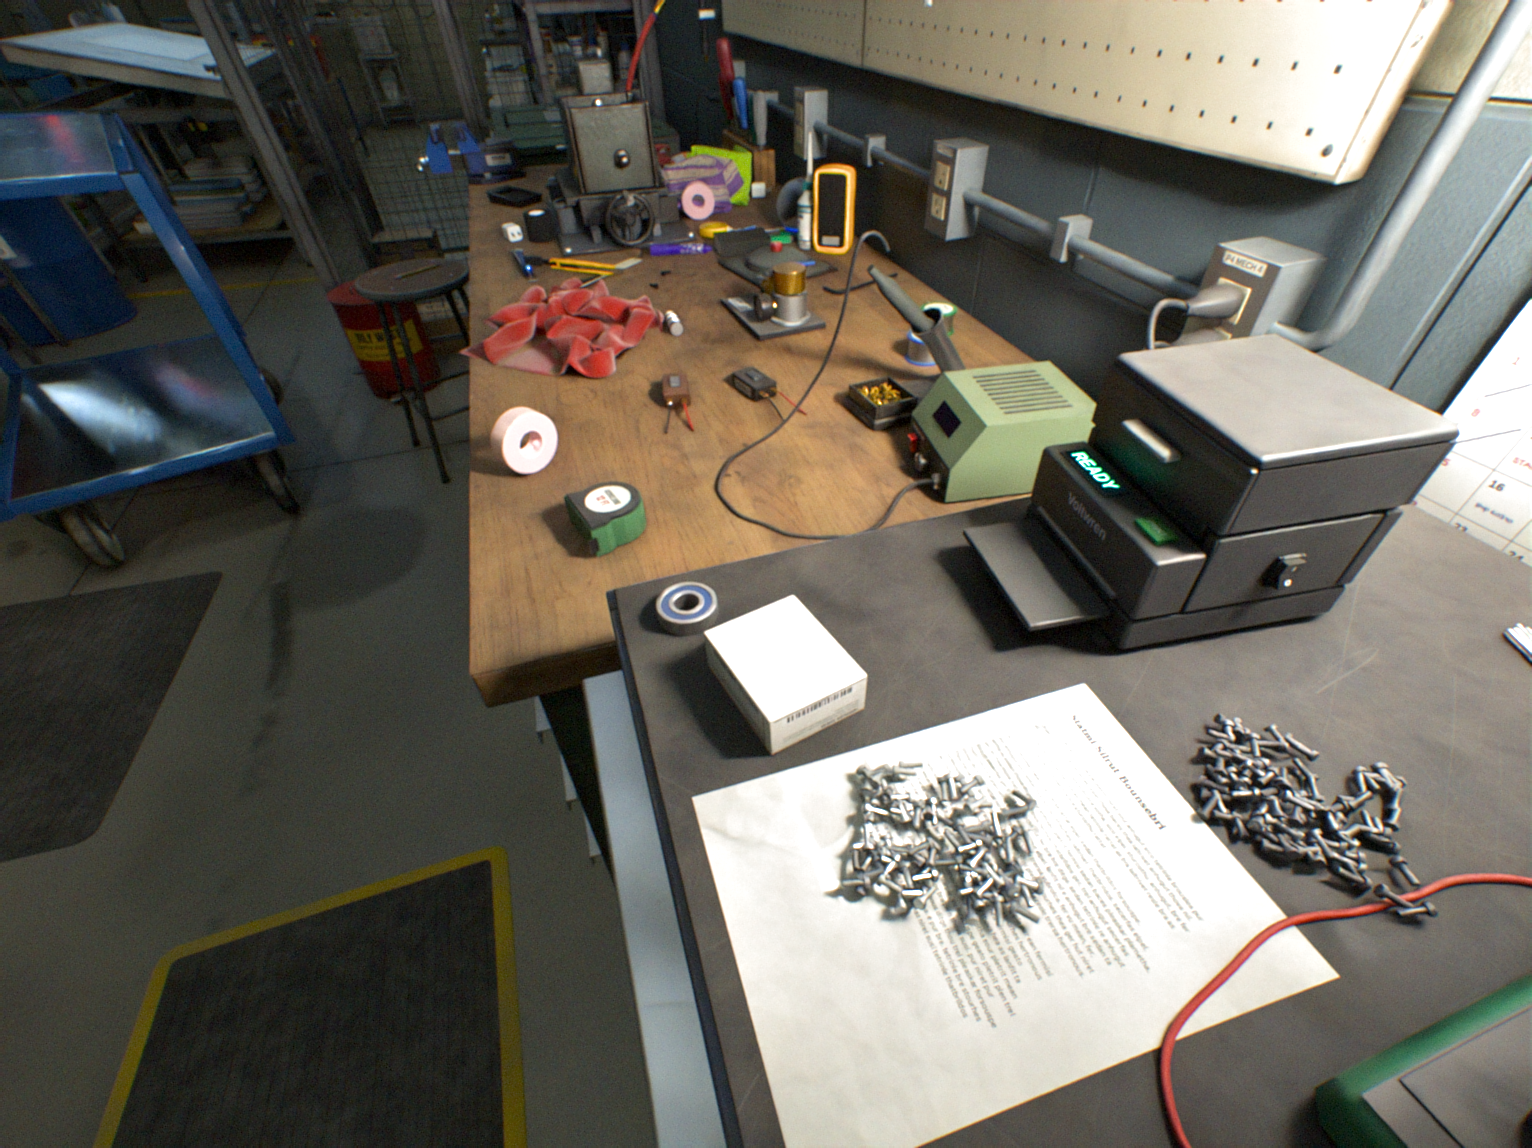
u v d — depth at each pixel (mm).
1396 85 517
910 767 370
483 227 1548
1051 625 418
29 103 4114
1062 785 364
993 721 396
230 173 4476
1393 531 509
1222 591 404
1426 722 387
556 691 649
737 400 906
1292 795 345
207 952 1294
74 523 2018
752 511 724
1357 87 529
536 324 1079
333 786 1553
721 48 1626
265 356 3312
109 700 1750
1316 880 325
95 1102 1146
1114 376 433
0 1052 1207
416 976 1246
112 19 4946
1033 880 328
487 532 713
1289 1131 259
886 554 509
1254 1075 271
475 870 1388
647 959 353
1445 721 387
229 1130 1099
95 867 1437
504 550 690
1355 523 387
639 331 1035
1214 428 368
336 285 2907
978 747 384
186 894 1385
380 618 1951
